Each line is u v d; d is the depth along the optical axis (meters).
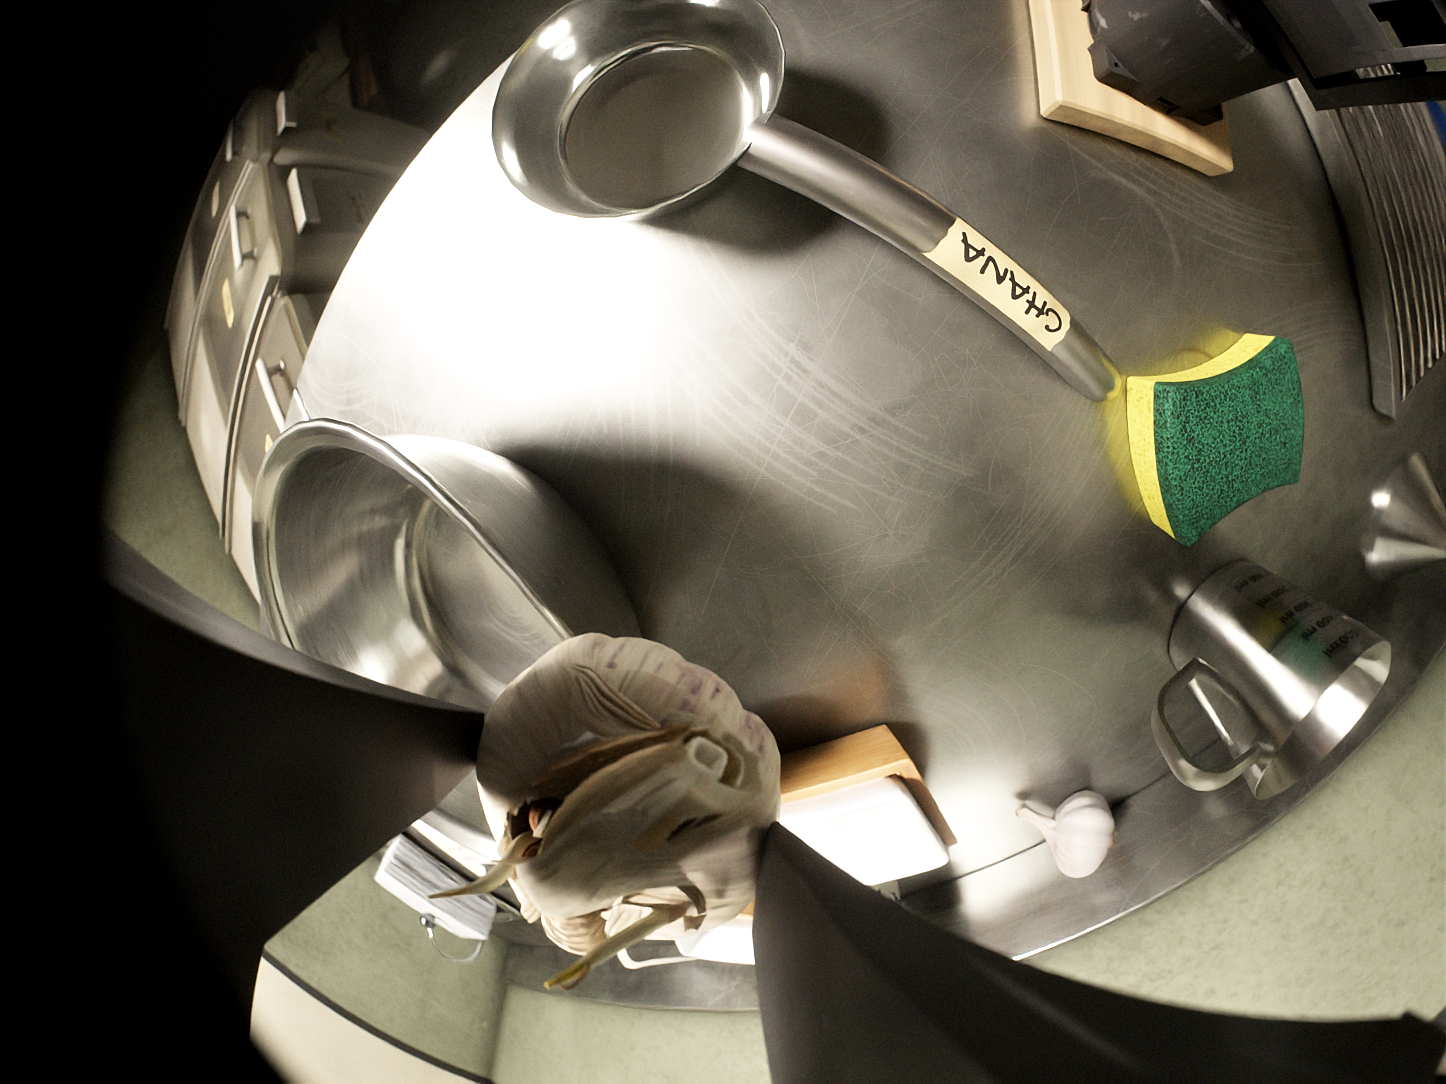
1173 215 0.122
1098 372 0.133
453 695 0.162
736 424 0.146
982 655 0.207
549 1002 0.353
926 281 0.132
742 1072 0.236
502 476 0.098
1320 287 0.134
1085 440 0.164
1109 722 0.249
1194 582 0.207
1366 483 0.196
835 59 0.088
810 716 0.212
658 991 0.327
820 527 0.168
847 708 0.213
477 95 0.058
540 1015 0.331
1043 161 0.112
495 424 0.129
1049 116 0.100
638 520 0.157
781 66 0.064
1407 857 0.122
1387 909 0.110
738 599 0.178
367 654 0.119
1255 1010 0.127
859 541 0.173
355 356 0.094
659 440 0.145
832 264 0.126
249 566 0.223
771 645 0.190
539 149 0.070
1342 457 0.183
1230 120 0.095
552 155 0.077
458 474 0.082
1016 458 0.165
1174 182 0.114
